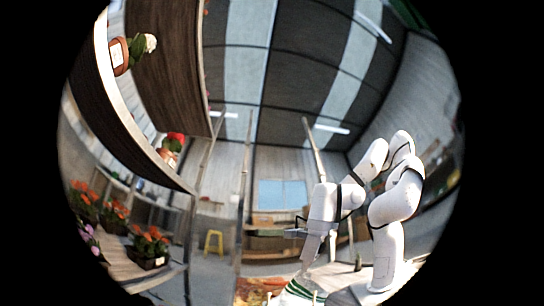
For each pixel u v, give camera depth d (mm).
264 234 1700
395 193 122
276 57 2184
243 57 2194
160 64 367
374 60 1719
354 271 146
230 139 4054
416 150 1169
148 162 255
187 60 386
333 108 3050
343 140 4035
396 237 73
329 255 374
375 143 306
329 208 227
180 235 1844
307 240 208
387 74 1853
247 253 1569
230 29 1691
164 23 210
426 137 829
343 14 1090
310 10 1266
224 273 879
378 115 2684
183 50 345
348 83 2430
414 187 85
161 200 1749
